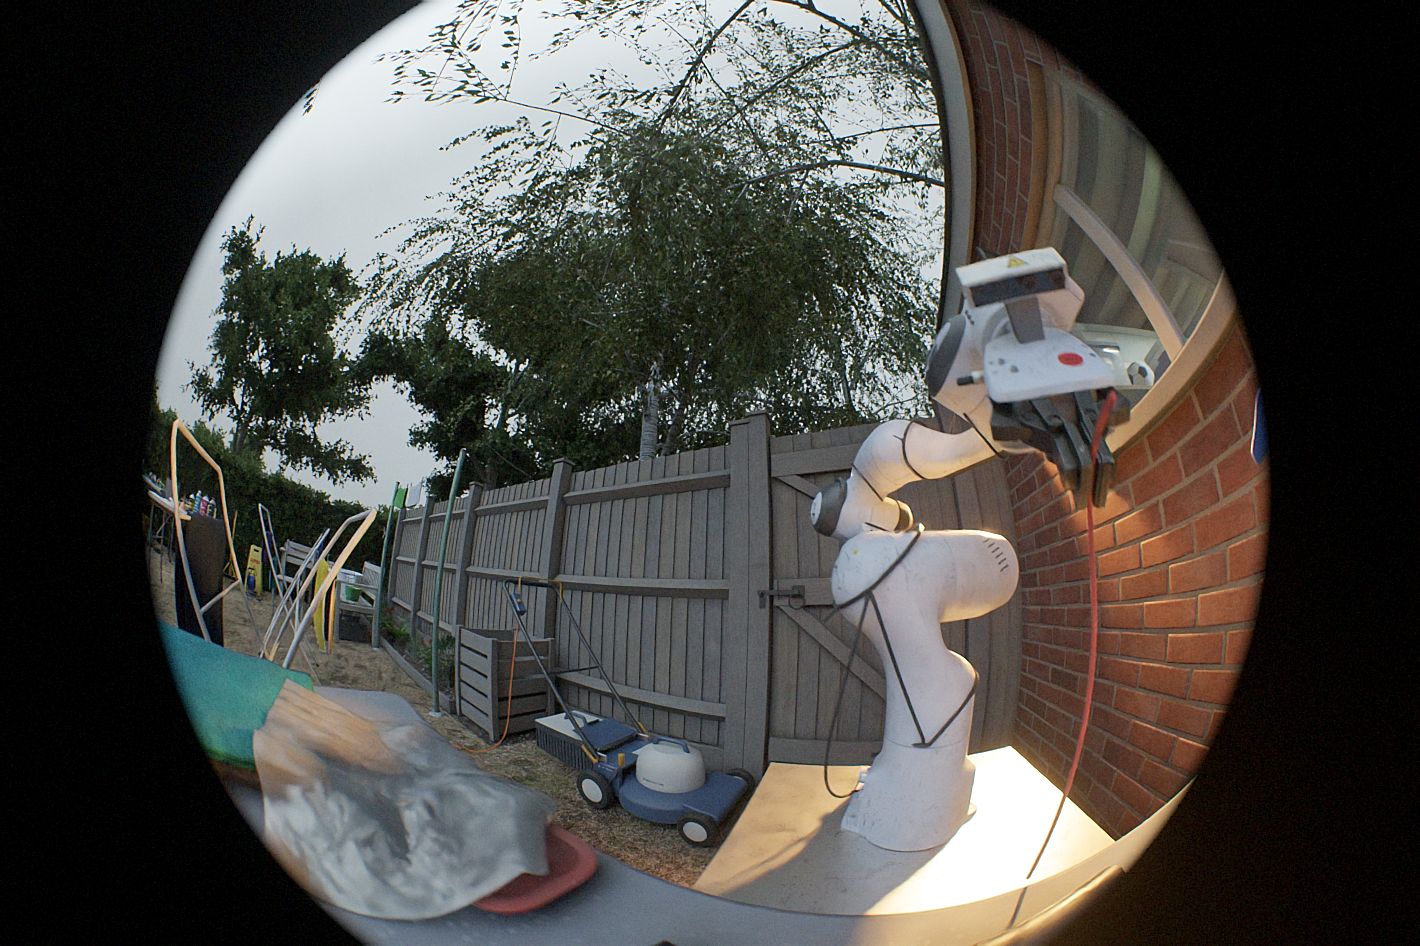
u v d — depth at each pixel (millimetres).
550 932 60
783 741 1290
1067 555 716
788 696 1378
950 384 311
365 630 2231
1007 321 185
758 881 197
